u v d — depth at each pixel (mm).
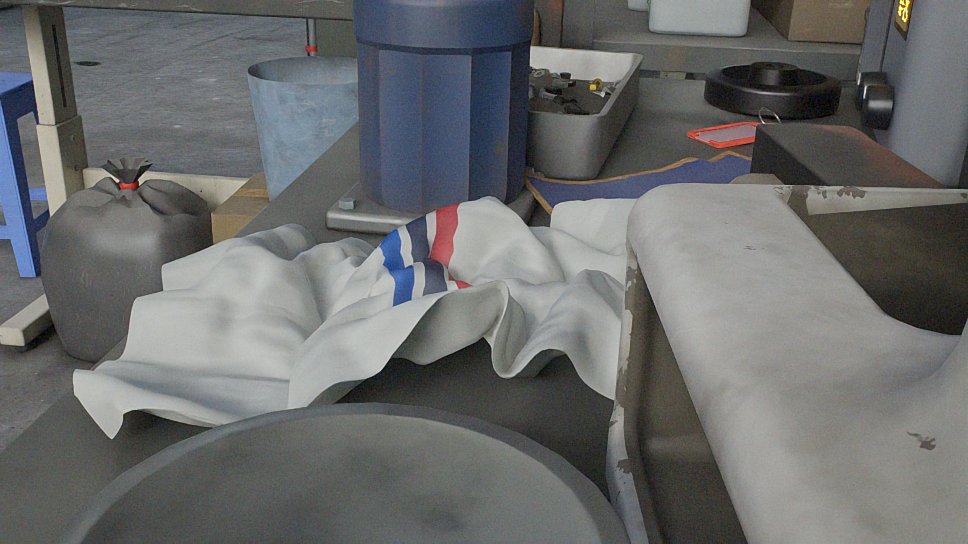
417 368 393
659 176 642
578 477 191
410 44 491
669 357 307
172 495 184
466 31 488
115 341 1975
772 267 226
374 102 522
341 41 4373
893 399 161
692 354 197
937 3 552
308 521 178
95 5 1685
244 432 203
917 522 134
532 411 364
